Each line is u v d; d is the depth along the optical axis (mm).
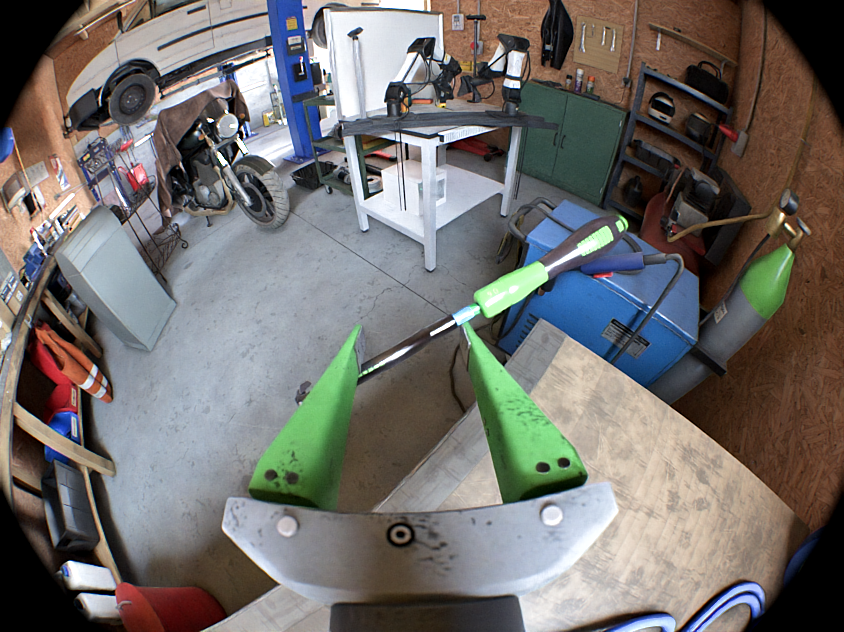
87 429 809
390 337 1309
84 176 2152
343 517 56
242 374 1179
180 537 626
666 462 159
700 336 532
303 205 2148
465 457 185
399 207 1595
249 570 615
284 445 84
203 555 604
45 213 946
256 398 1105
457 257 1650
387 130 1022
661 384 685
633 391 207
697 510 121
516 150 1521
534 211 1990
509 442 89
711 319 495
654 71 1012
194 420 1005
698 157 1363
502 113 1092
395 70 1271
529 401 105
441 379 1169
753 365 397
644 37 1009
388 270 1593
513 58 869
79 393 767
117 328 1072
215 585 525
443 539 52
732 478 124
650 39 984
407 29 1107
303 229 1910
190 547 610
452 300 1441
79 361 779
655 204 1290
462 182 1797
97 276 802
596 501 55
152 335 1259
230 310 1440
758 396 326
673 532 117
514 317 900
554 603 106
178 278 1668
